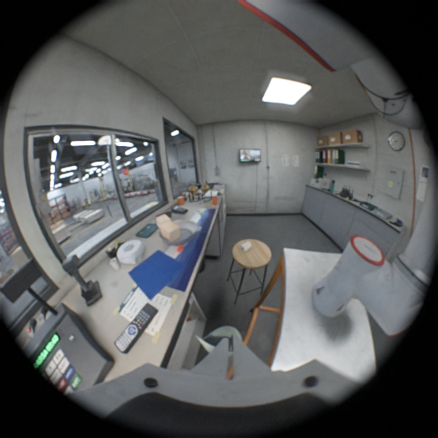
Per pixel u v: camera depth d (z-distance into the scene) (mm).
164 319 214
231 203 2767
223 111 1544
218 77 667
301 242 1484
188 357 328
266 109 1317
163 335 164
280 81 531
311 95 544
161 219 740
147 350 107
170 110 1085
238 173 2432
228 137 2141
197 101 1169
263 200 2541
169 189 1275
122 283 319
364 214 498
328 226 1308
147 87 580
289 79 450
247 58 343
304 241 1482
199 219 879
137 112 605
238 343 56
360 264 62
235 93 978
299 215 2391
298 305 171
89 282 223
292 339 92
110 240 527
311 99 621
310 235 1573
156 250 547
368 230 406
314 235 1535
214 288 1075
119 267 396
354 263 78
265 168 2232
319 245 1266
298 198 2273
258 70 477
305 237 1568
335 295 99
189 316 515
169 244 549
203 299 949
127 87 387
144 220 863
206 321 707
